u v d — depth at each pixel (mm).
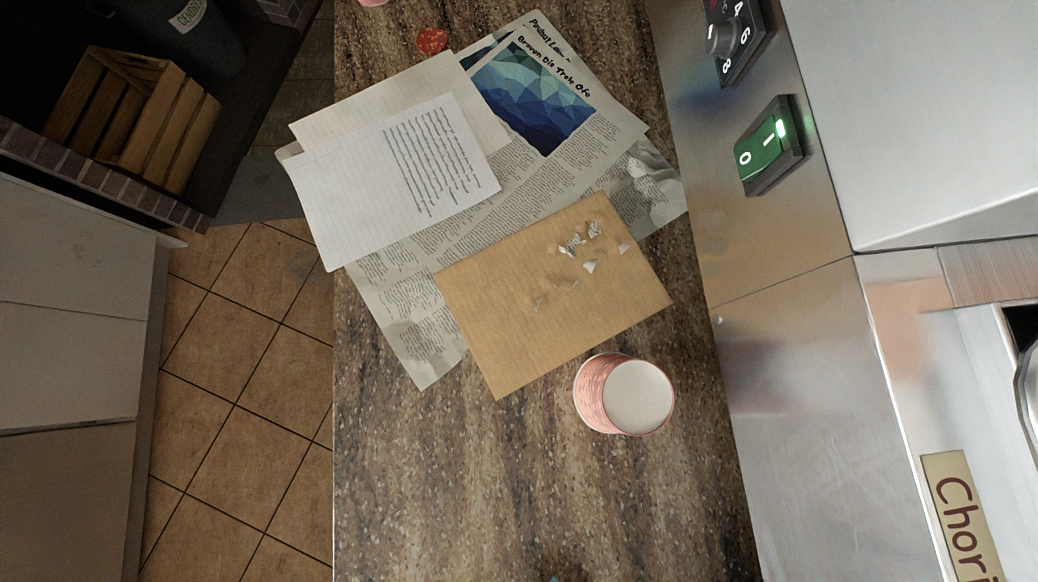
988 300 156
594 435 349
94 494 965
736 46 214
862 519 169
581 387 332
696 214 296
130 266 1115
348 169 402
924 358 151
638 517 334
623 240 383
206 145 1357
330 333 1253
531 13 445
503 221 391
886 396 151
